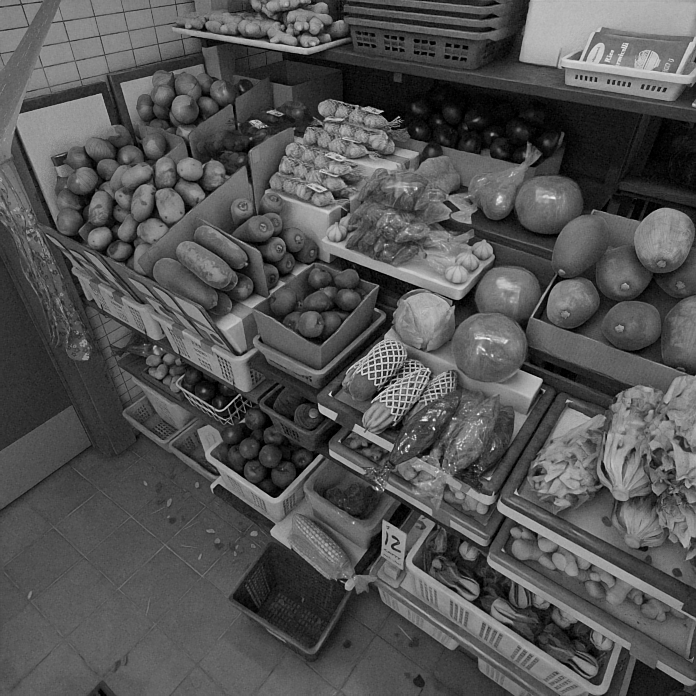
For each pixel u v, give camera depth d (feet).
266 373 4.397
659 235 3.453
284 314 4.120
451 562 4.277
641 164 5.258
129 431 7.382
